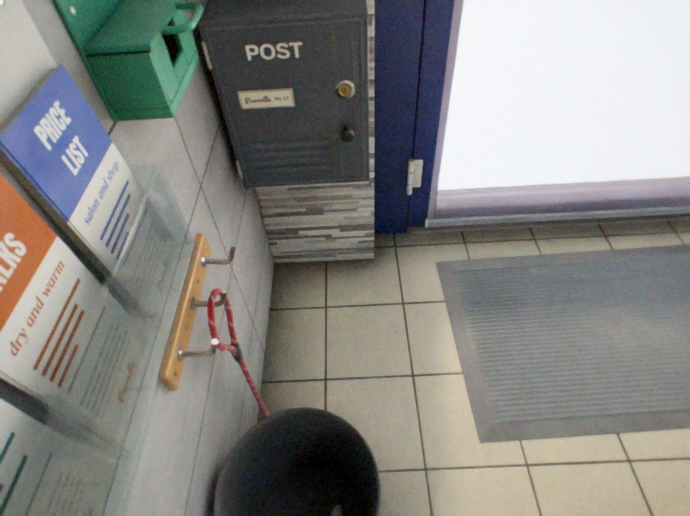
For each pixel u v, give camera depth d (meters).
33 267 0.293
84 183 0.348
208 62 0.693
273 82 0.725
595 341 1.065
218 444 0.707
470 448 0.919
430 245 1.300
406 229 1.349
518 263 1.236
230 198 0.850
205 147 0.718
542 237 1.300
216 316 0.730
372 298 1.184
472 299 1.161
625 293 1.152
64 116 0.334
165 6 0.440
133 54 0.389
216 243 0.750
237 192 0.905
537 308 1.133
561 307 1.132
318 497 0.840
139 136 0.493
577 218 1.274
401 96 1.003
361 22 0.657
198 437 0.623
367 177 0.878
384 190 1.211
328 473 0.868
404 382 1.022
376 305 1.168
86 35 0.392
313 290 1.211
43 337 0.294
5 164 0.287
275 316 1.160
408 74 0.965
